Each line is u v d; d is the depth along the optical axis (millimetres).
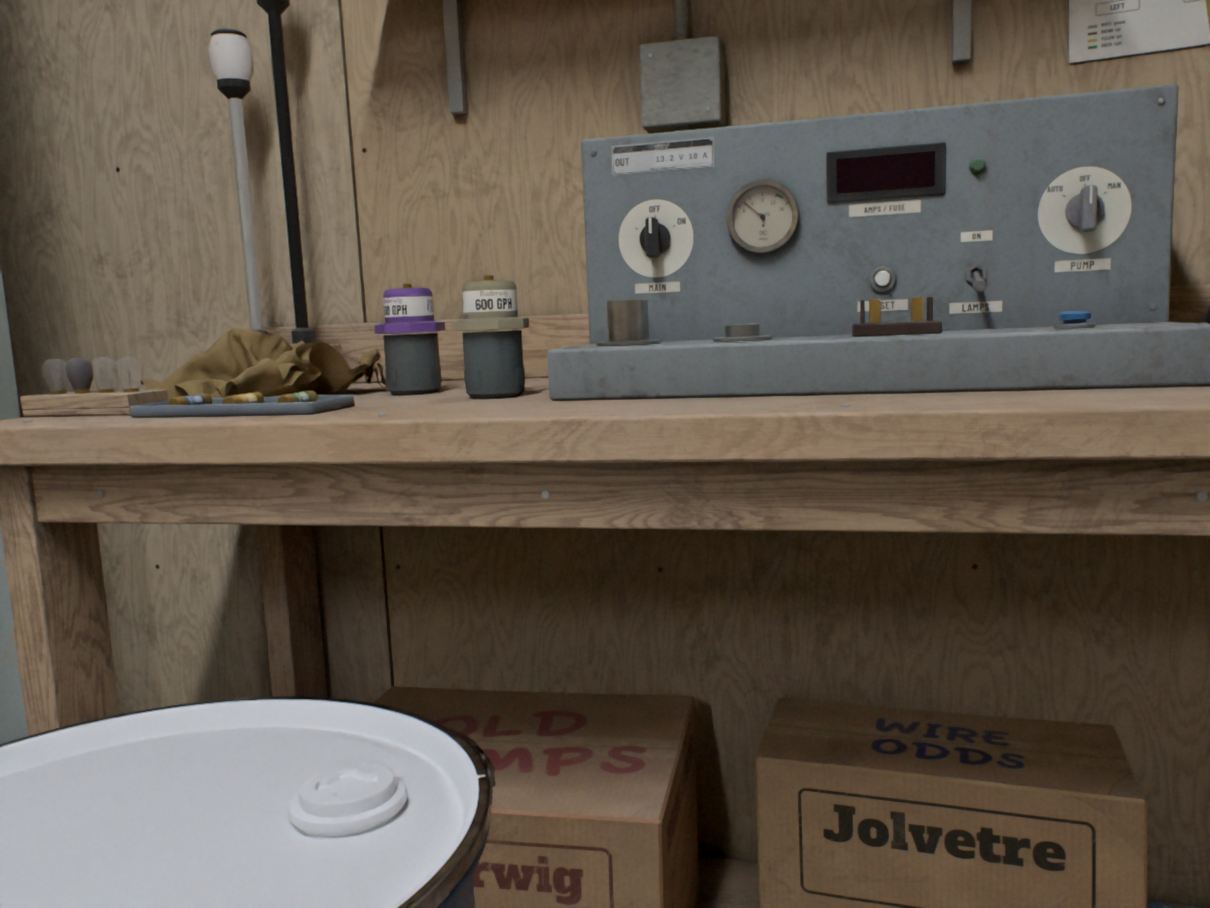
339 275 1424
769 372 897
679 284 1064
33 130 1512
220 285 1474
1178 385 818
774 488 796
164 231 1483
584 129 1307
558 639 1424
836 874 1120
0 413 1249
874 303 925
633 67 1279
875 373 874
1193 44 1121
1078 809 1031
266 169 1428
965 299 996
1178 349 813
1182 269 1160
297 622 1433
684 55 1206
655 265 1067
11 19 1493
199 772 652
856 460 744
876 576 1299
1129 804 1015
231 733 716
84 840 567
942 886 1084
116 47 1457
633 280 1076
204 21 1417
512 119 1328
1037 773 1075
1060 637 1254
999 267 984
